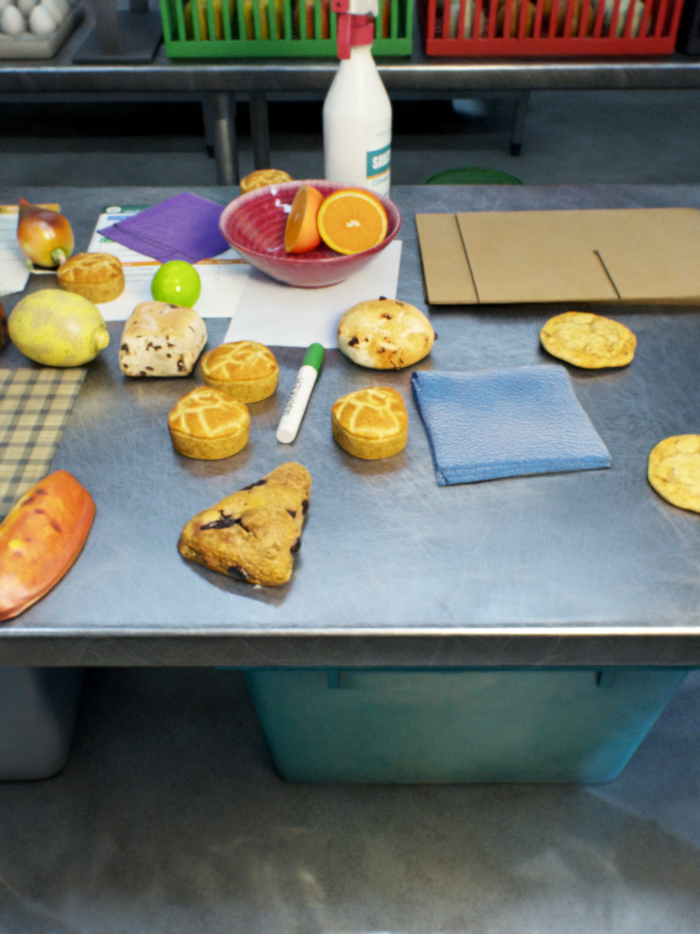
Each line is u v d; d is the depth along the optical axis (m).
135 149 3.500
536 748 1.132
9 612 0.652
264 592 0.673
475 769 1.175
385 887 1.107
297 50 1.477
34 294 0.866
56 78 1.477
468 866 1.126
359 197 0.957
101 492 0.757
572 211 1.114
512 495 0.751
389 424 0.772
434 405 0.831
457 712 1.067
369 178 1.091
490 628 0.647
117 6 1.740
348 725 1.090
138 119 3.740
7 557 0.664
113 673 1.349
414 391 0.854
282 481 0.725
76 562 0.697
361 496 0.752
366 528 0.723
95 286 0.969
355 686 1.025
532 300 0.959
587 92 3.949
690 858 1.132
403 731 1.101
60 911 1.088
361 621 0.652
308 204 0.984
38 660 0.665
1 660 0.665
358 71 1.028
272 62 1.480
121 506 0.744
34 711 1.095
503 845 1.146
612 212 1.111
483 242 1.054
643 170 3.321
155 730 1.275
